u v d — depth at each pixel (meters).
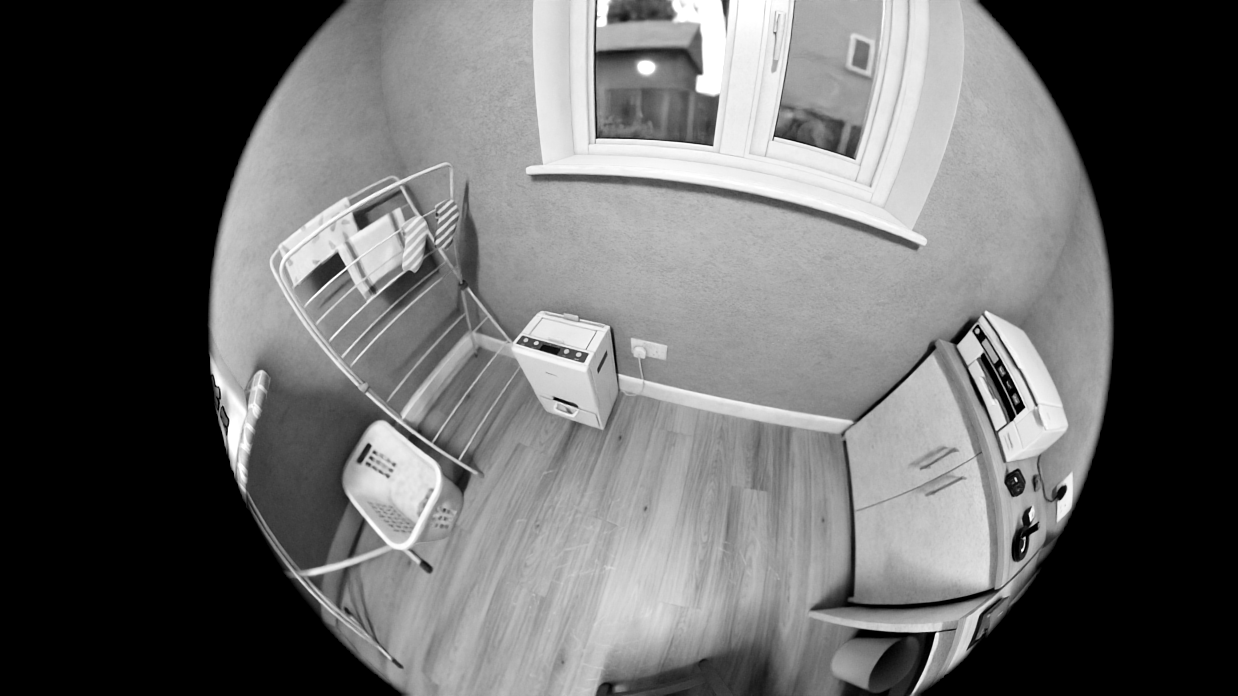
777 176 0.638
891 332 0.681
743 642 0.494
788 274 0.664
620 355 1.101
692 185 0.572
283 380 0.308
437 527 0.668
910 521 0.488
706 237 0.656
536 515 0.813
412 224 0.520
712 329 0.871
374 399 0.556
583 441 1.067
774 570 0.695
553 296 0.952
